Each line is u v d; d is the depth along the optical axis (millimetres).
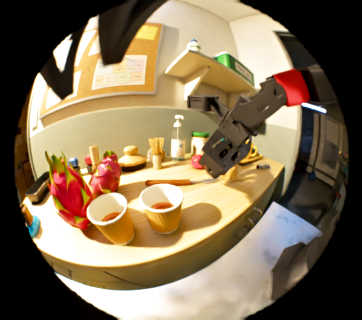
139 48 265
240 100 107
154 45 286
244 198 221
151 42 270
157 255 103
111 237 93
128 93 344
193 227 156
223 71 321
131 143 439
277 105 71
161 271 157
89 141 336
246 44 384
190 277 115
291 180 1747
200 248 183
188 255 171
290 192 1322
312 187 1180
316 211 531
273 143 551
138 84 348
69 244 57
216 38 393
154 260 97
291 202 1063
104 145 378
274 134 531
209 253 249
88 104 281
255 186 266
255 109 92
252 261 121
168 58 364
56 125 207
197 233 143
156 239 130
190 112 528
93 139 344
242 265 120
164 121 480
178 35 307
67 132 259
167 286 93
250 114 100
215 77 397
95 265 55
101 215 116
